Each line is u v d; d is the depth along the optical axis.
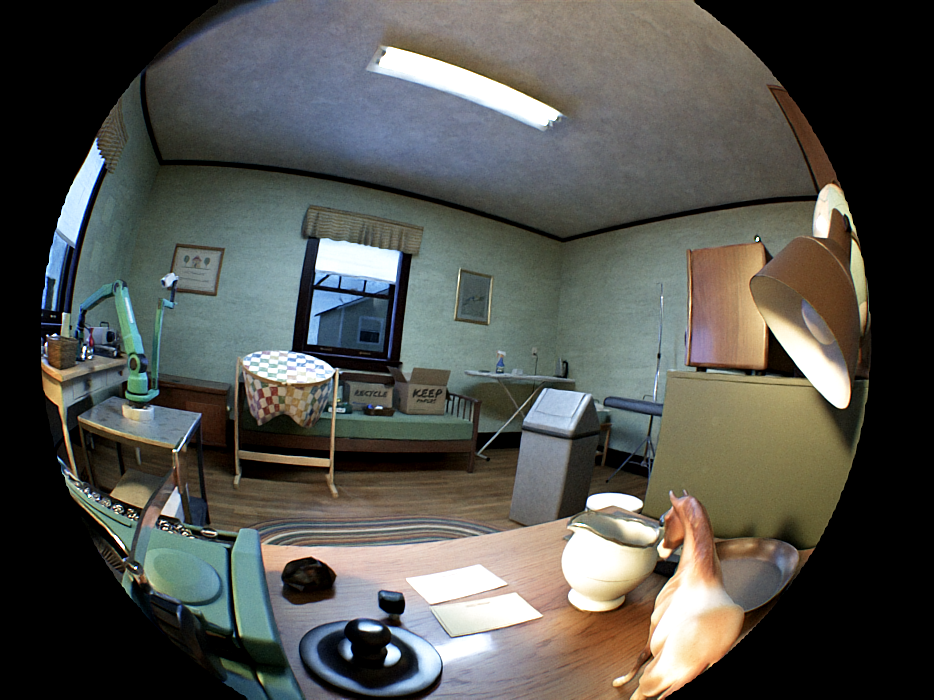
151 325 2.668
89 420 0.768
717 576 0.128
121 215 1.941
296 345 3.362
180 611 0.059
